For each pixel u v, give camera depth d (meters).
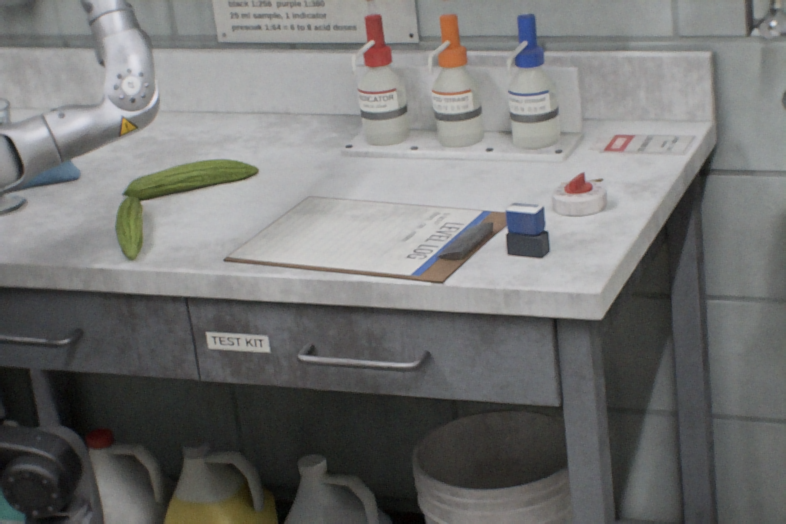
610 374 3.115
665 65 2.848
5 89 3.280
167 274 2.567
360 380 2.541
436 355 2.484
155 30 3.160
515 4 2.920
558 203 2.582
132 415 3.497
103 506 3.101
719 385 3.054
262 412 3.392
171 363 2.640
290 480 3.429
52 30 3.230
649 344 3.069
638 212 2.566
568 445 2.480
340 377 2.551
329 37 3.048
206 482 3.048
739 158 2.891
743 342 3.010
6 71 3.264
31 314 2.692
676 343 2.970
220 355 2.605
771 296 2.962
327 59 3.041
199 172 2.811
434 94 2.824
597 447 2.466
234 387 3.391
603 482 2.490
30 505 2.574
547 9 2.905
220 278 2.539
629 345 3.082
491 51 2.952
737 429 3.074
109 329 2.654
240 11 3.085
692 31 2.839
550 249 2.484
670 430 3.118
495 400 2.480
